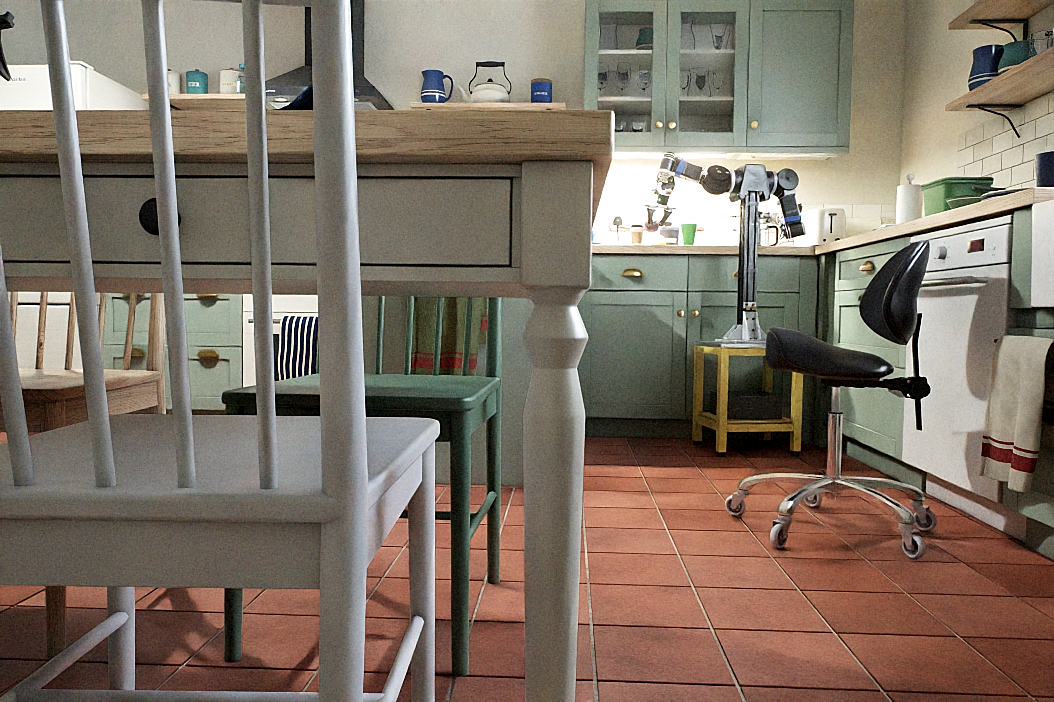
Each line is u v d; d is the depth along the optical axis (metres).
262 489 0.600
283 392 1.300
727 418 3.340
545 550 0.732
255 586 0.596
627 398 3.700
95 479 0.600
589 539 2.064
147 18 0.526
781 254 3.606
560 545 0.731
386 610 1.558
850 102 3.837
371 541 0.662
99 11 4.340
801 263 3.622
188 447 0.595
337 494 0.583
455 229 0.736
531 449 0.734
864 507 2.449
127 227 0.752
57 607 1.328
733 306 3.655
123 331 3.810
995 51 2.979
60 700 0.780
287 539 0.595
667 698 1.216
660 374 3.687
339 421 0.575
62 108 0.540
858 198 4.180
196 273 0.753
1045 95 2.880
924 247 2.032
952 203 2.476
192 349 3.788
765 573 1.810
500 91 4.059
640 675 1.292
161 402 1.719
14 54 4.114
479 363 2.670
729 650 1.392
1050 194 1.900
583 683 1.261
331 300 0.560
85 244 0.563
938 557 1.948
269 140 0.703
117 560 0.595
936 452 2.409
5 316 0.575
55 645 1.329
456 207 0.735
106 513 0.582
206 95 4.078
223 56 4.317
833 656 1.373
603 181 0.824
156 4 0.526
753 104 3.861
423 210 0.737
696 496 2.567
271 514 0.583
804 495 2.054
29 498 0.582
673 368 3.675
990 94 2.897
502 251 0.735
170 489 0.596
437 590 1.673
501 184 0.732
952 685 1.271
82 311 0.570
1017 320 2.033
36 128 0.713
